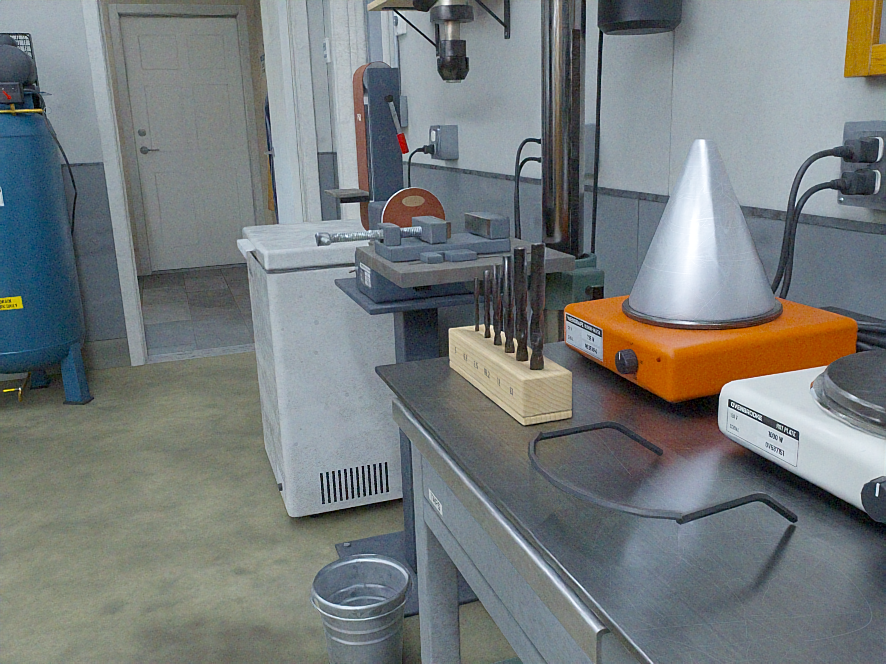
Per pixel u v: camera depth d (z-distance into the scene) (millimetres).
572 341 914
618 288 1669
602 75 1633
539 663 633
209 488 2697
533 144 1967
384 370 907
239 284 6138
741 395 636
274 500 2595
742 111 1258
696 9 1334
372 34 3872
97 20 3711
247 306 5386
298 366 2284
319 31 4057
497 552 695
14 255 3263
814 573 485
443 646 961
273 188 5363
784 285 964
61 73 3724
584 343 887
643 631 437
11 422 3375
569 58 1273
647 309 825
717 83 1306
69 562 2265
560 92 1288
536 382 724
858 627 434
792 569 490
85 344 4028
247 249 2349
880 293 1052
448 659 968
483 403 792
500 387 772
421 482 904
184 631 1937
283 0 4115
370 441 2411
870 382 587
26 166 3242
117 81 6251
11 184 3211
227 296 5721
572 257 1239
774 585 474
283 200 4824
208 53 6525
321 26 4054
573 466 644
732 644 423
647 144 1511
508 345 798
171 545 2338
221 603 2046
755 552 510
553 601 508
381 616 1642
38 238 3317
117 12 6146
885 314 1048
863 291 1077
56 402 3605
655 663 411
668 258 814
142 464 2908
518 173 1676
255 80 6595
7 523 2503
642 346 774
